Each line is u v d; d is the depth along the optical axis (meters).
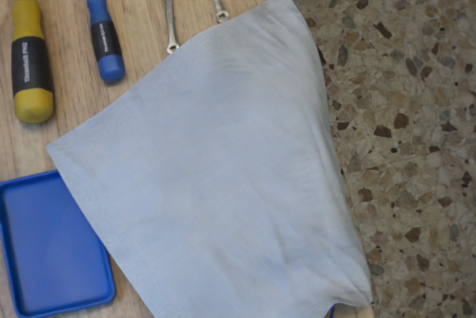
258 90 0.505
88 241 0.491
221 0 0.548
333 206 0.497
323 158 0.508
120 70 0.509
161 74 0.506
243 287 0.482
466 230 1.325
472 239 1.321
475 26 1.441
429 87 1.397
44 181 0.500
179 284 0.476
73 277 0.484
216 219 0.488
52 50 0.530
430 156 1.360
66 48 0.531
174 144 0.500
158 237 0.483
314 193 0.495
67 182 0.488
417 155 1.359
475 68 1.415
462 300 1.289
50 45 0.531
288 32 0.540
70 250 0.489
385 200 1.332
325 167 0.505
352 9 1.433
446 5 1.449
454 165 1.358
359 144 1.358
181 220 0.487
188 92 0.497
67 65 0.528
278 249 0.484
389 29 1.426
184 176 0.495
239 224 0.486
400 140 1.365
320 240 0.489
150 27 0.539
